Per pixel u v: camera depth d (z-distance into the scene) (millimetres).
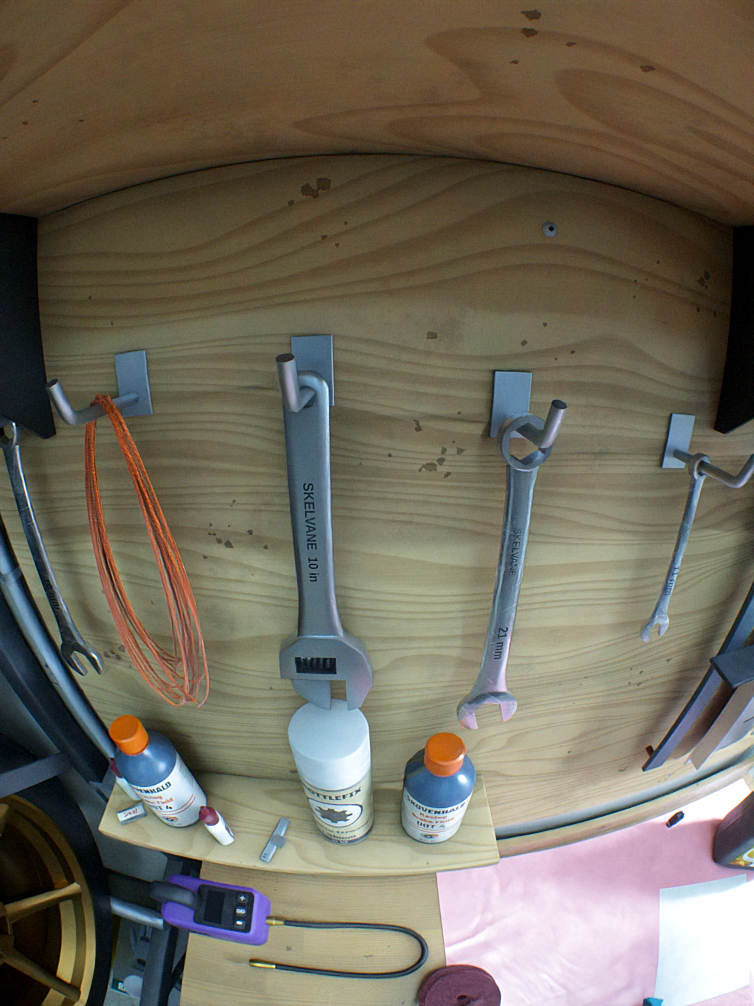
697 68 58
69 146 108
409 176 195
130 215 191
